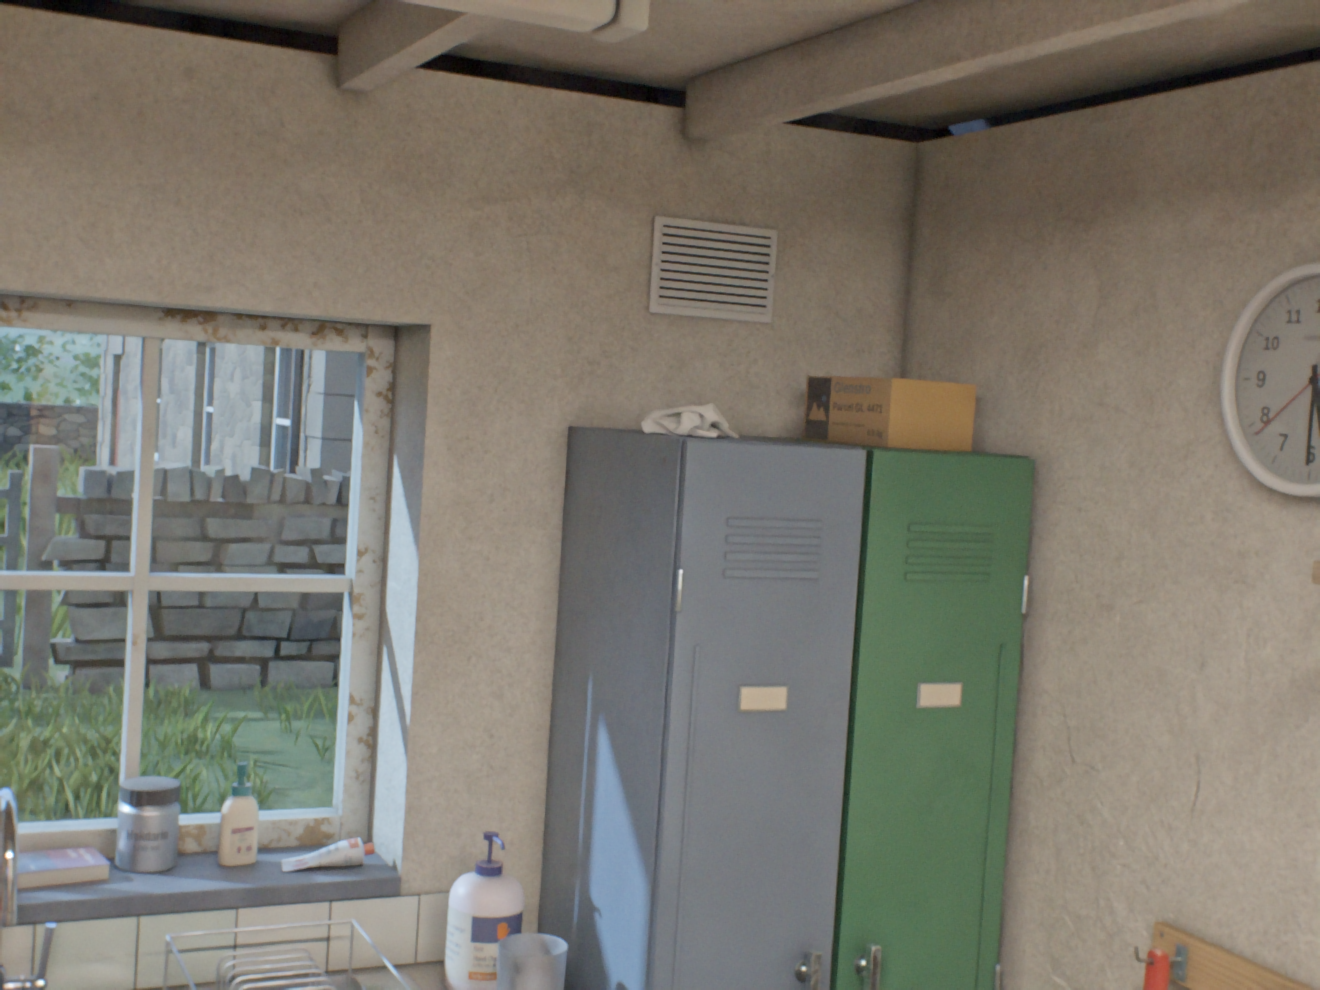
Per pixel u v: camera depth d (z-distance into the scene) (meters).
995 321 2.810
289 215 2.567
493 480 2.741
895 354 3.056
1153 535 2.448
